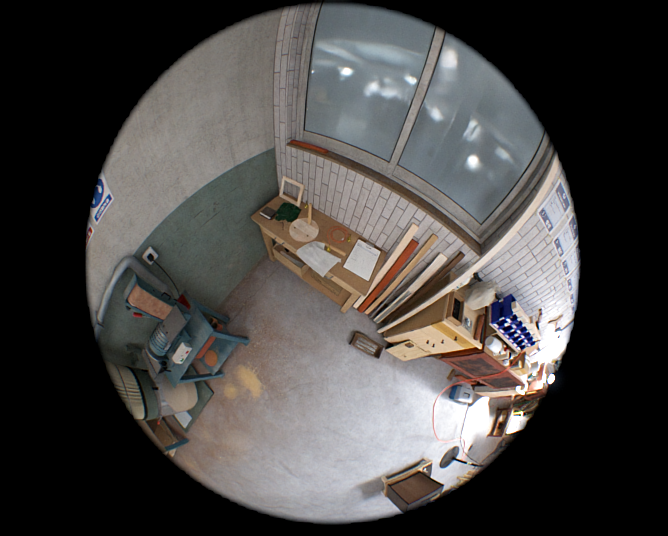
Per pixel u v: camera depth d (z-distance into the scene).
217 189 0.877
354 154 0.941
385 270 1.261
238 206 1.149
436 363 1.524
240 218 1.243
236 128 0.709
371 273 1.137
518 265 0.566
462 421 1.059
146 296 0.388
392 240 1.154
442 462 0.701
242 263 1.587
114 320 0.295
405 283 1.394
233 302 1.567
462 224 0.808
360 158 0.941
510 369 0.620
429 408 1.221
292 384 1.272
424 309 1.114
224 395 1.053
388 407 1.239
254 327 1.486
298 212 1.323
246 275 1.747
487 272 0.776
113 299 0.301
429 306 1.063
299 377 1.319
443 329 0.852
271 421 1.031
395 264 1.196
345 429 1.088
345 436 1.044
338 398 1.260
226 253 1.289
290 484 0.605
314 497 0.506
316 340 1.535
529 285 0.540
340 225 1.330
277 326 1.539
